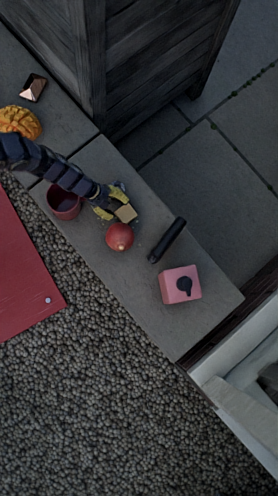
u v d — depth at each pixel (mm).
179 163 1780
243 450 1540
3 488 1472
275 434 612
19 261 1579
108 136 1493
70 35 884
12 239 1589
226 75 1849
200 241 1740
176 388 1560
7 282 1566
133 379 1557
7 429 1505
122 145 1776
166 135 1793
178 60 1334
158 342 1129
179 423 1543
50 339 1560
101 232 1160
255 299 1347
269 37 1891
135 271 1151
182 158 1784
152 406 1547
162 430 1536
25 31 1138
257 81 1854
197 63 1485
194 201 1761
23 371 1538
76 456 1506
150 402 1548
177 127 1800
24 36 1198
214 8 1166
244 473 1528
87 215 1164
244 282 1727
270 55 1877
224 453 1535
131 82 1228
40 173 865
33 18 1000
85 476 1497
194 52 1369
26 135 1150
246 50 1873
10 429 1506
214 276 1161
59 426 1518
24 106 1198
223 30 1325
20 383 1532
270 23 1903
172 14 1028
